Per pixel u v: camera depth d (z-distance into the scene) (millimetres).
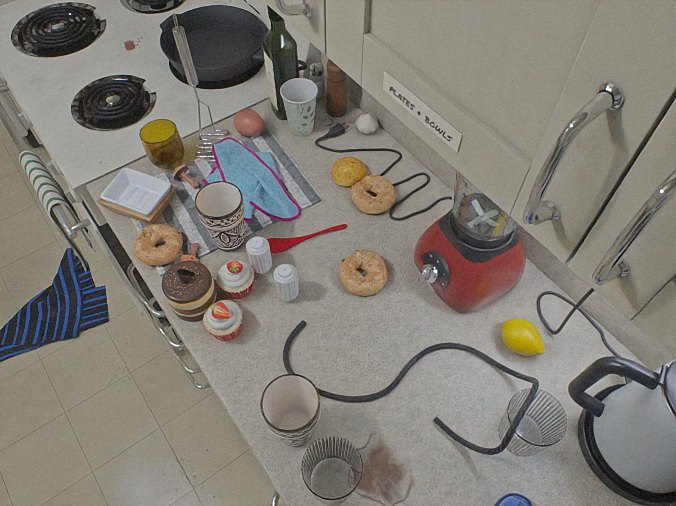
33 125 1400
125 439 1766
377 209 1100
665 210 393
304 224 1108
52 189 1389
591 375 768
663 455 723
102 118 1261
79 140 1239
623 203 420
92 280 2095
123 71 1373
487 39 461
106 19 1495
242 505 1658
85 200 1202
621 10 346
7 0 1544
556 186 469
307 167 1195
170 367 1903
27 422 1796
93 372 1892
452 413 895
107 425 1791
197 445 1756
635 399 754
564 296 1017
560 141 385
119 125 1265
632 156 393
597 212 447
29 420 1799
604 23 360
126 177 1122
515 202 524
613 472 817
